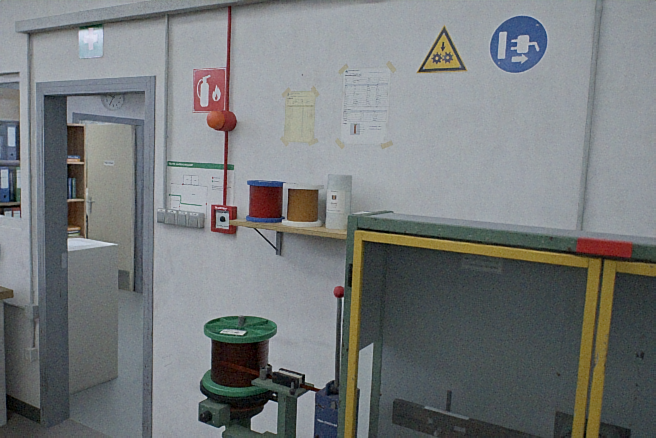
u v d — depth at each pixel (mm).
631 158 1712
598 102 1747
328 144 2254
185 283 2717
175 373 2798
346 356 1469
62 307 3428
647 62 1672
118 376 4233
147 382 2901
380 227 1392
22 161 3336
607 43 1722
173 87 2664
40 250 3298
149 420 2915
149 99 2744
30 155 3264
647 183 1695
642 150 1695
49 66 3139
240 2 2377
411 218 1454
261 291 2482
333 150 2245
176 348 2781
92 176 7027
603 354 1133
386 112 2115
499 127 1908
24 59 3255
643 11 1667
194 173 2633
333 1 2196
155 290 2828
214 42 2517
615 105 1724
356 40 2158
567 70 1786
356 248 1405
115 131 6725
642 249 1103
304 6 2265
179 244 2719
